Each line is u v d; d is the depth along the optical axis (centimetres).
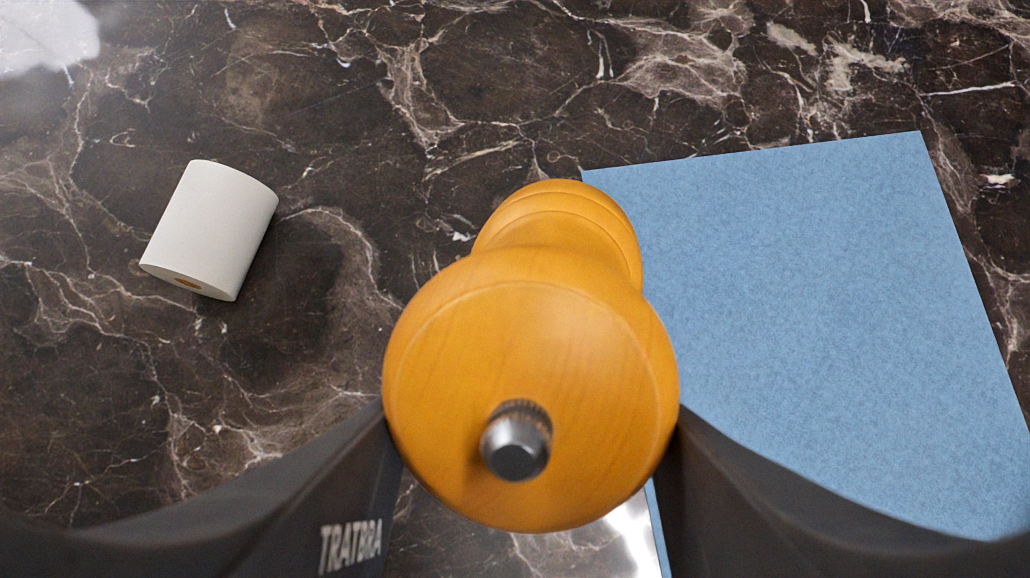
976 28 61.3
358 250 51.6
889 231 54.6
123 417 47.1
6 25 55.3
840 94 58.4
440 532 46.2
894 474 49.0
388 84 55.9
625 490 11.9
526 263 11.6
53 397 47.2
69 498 45.3
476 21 58.2
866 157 56.5
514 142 55.1
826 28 60.3
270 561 7.7
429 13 58.2
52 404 47.0
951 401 50.8
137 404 47.4
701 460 10.7
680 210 54.0
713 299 52.0
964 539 6.8
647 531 47.0
